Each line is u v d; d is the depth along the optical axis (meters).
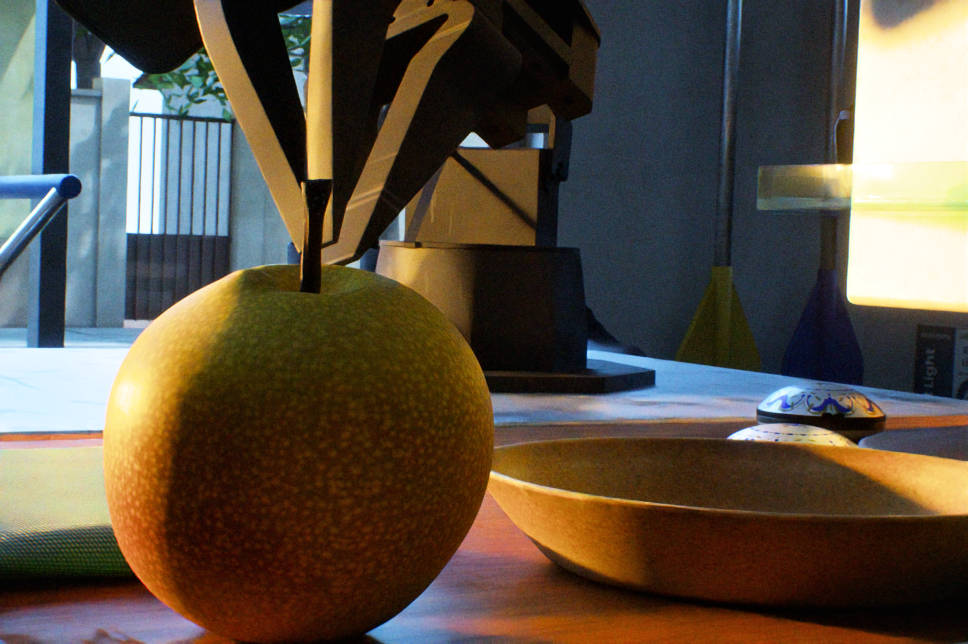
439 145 0.408
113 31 0.502
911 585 0.401
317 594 0.333
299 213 0.385
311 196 0.352
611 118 2.992
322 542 0.328
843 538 0.384
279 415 0.325
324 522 0.327
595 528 0.403
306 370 0.328
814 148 3.230
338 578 0.332
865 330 3.321
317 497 0.326
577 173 2.962
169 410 0.331
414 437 0.333
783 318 3.214
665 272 3.069
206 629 0.351
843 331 3.190
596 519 0.401
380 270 1.078
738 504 0.513
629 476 0.513
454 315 1.034
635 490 0.510
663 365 1.273
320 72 0.385
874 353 3.336
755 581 0.395
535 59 0.458
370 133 0.437
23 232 2.038
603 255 2.999
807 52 3.209
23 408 0.813
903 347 3.374
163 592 0.343
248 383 0.327
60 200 2.059
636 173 3.025
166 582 0.339
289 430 0.324
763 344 3.193
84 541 0.403
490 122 0.482
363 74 0.391
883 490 0.504
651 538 0.395
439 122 0.409
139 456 0.335
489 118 0.480
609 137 2.992
